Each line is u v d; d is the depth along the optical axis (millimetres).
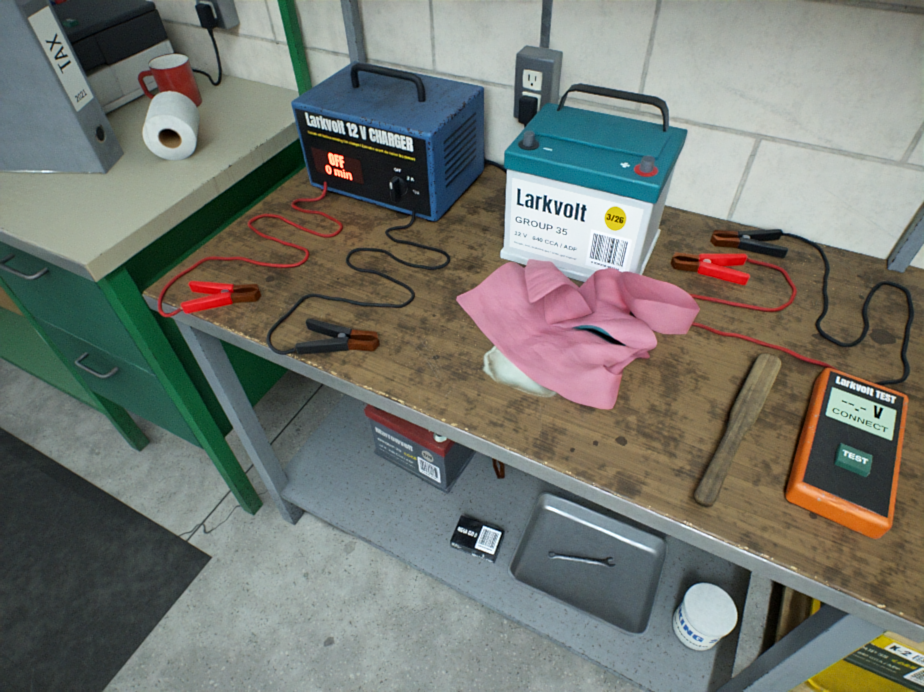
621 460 720
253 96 1321
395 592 1459
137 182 1083
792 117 902
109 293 1009
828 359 821
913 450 718
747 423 709
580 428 754
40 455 1761
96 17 1223
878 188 911
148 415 1429
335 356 852
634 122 897
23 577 1499
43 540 1566
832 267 955
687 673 1163
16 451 1767
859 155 893
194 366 1276
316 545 1548
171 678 1340
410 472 1483
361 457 1527
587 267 928
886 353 826
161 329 1113
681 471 708
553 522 1385
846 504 635
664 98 974
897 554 631
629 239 857
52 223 1001
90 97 1057
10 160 1100
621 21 927
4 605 1452
